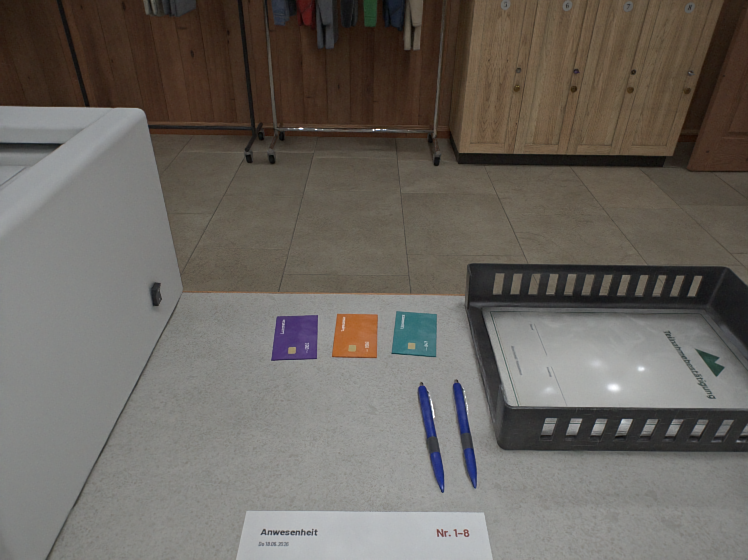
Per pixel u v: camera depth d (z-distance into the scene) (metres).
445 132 3.526
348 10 2.672
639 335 0.682
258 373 0.628
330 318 0.717
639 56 2.809
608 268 0.716
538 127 3.020
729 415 0.509
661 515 0.485
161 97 3.412
